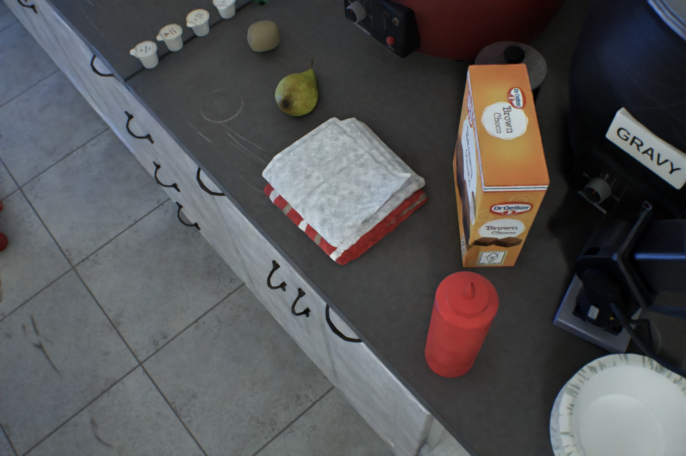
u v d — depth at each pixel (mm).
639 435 574
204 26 920
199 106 866
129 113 1307
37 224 1886
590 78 618
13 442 1552
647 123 557
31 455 1532
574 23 895
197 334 1667
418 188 743
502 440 615
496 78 617
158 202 1891
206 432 1534
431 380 651
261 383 1587
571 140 737
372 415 1265
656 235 520
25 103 2149
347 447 1492
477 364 656
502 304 687
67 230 1865
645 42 531
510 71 620
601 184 642
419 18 765
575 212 738
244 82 882
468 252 678
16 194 1950
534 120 587
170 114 863
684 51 500
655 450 566
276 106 855
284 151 776
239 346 1641
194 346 1650
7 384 1632
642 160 586
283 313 1362
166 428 1545
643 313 669
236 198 784
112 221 1869
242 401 1567
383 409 1101
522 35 801
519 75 617
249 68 895
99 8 992
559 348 657
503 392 639
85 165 1985
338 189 740
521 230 632
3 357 1673
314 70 884
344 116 837
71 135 2055
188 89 884
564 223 732
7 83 2208
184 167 1168
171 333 1674
